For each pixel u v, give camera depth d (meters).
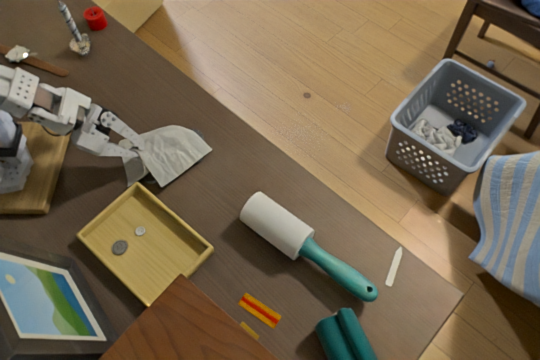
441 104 1.794
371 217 1.573
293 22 2.082
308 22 2.080
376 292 0.590
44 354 0.430
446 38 2.016
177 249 0.654
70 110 0.611
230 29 2.063
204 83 1.898
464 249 1.509
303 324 0.602
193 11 2.129
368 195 1.618
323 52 1.982
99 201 0.700
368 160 1.693
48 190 0.692
